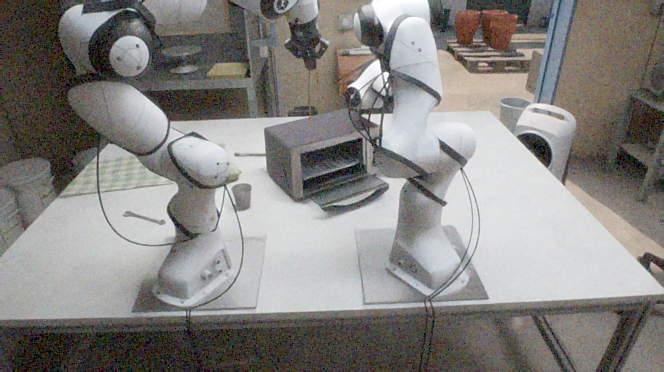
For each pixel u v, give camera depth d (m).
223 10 2.498
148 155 0.887
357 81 1.421
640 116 3.092
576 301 1.053
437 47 6.530
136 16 0.712
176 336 1.882
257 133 1.996
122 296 1.099
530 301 1.048
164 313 1.045
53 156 3.230
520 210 1.391
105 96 0.758
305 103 3.035
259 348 1.818
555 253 1.200
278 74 2.930
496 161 1.692
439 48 6.470
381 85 1.390
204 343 1.847
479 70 5.326
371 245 1.243
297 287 1.114
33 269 1.197
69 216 1.430
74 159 2.666
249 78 2.216
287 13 1.056
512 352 1.761
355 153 1.574
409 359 1.750
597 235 1.264
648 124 3.123
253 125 2.082
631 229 2.458
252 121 2.128
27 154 3.219
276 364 1.747
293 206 1.449
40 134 3.138
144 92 2.924
